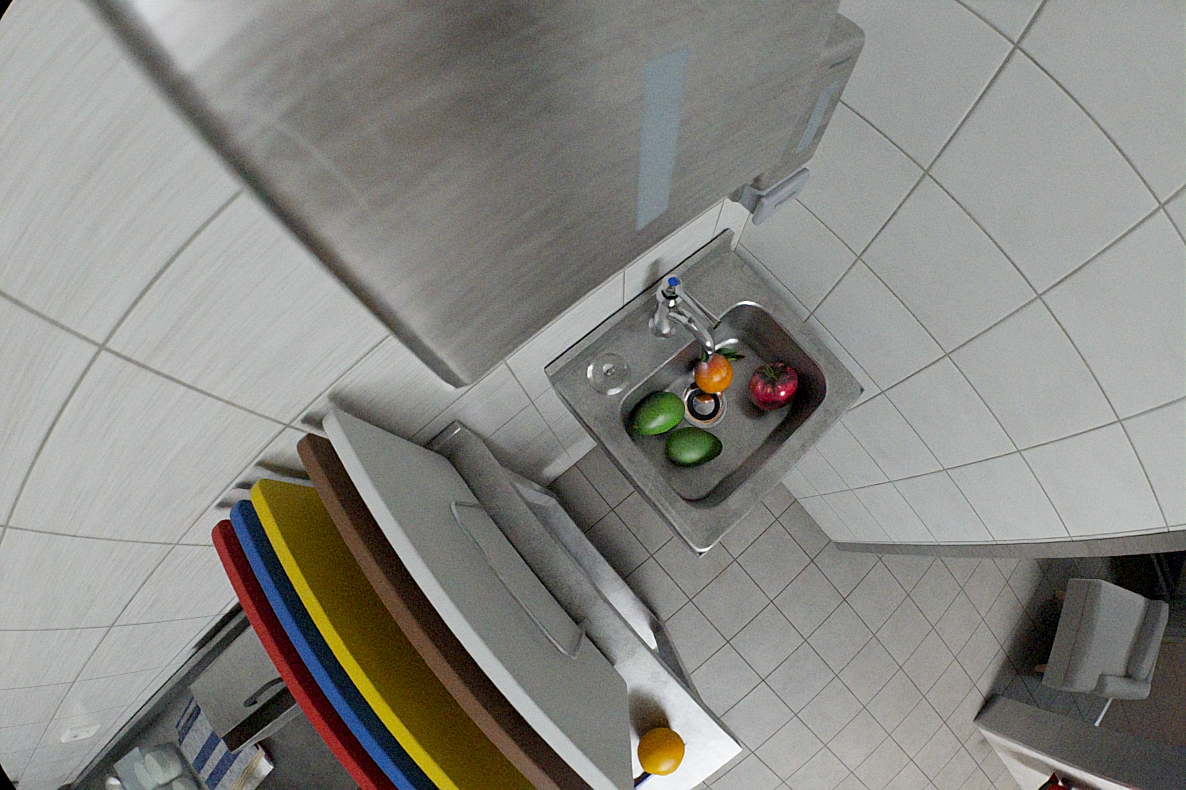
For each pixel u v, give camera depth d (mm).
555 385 716
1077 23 158
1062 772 684
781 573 1413
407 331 176
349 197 107
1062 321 358
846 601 1373
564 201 179
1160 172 166
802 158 429
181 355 211
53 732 224
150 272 160
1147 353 261
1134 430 310
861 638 1331
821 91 324
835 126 484
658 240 273
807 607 1375
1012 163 313
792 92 222
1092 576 1293
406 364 421
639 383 717
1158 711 939
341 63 75
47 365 125
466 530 417
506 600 403
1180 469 251
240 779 454
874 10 321
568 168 163
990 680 1225
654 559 1440
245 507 327
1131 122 169
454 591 315
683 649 1352
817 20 172
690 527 653
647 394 788
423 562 306
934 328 560
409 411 494
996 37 237
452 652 303
